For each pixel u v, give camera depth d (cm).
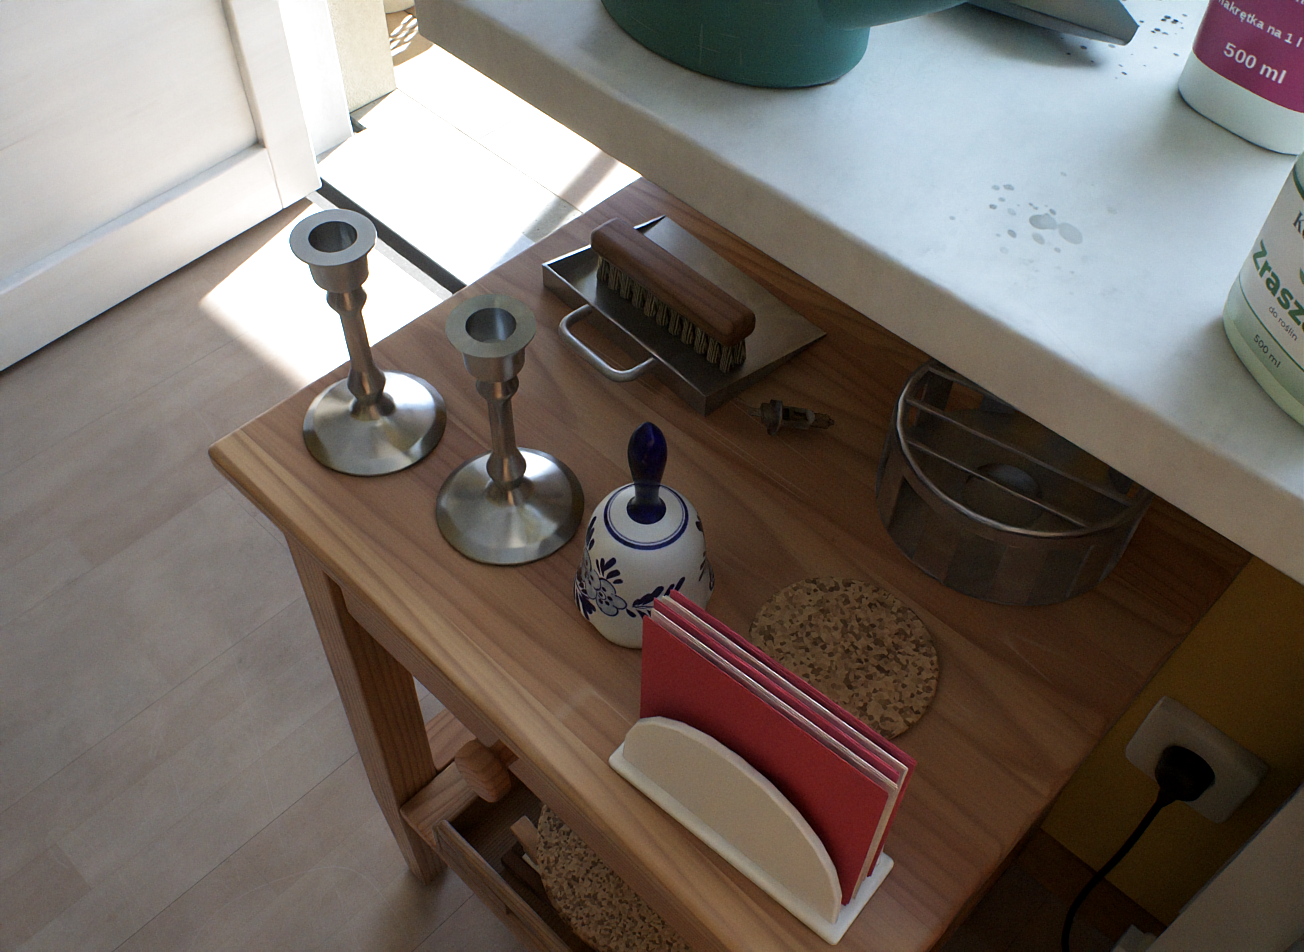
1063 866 116.6
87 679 131.4
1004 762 60.2
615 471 70.9
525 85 62.8
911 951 54.5
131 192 159.2
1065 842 115.8
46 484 147.4
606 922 91.9
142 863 119.3
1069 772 60.2
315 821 122.2
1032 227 52.7
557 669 62.8
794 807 50.6
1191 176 55.1
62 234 154.9
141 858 119.6
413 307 167.6
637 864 57.2
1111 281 50.7
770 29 55.9
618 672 62.7
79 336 162.7
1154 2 63.9
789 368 76.3
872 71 59.6
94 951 114.0
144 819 122.0
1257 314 46.1
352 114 194.1
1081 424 49.1
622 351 77.0
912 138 56.4
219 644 134.4
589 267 81.5
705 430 73.0
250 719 128.9
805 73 57.5
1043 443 72.4
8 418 153.7
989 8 61.6
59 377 158.1
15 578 139.1
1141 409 46.6
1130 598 66.3
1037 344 48.5
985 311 49.5
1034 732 61.2
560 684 62.3
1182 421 46.0
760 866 55.6
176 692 130.7
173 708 129.5
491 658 63.1
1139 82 59.5
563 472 69.8
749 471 71.1
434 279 173.0
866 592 65.5
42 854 119.6
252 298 167.9
